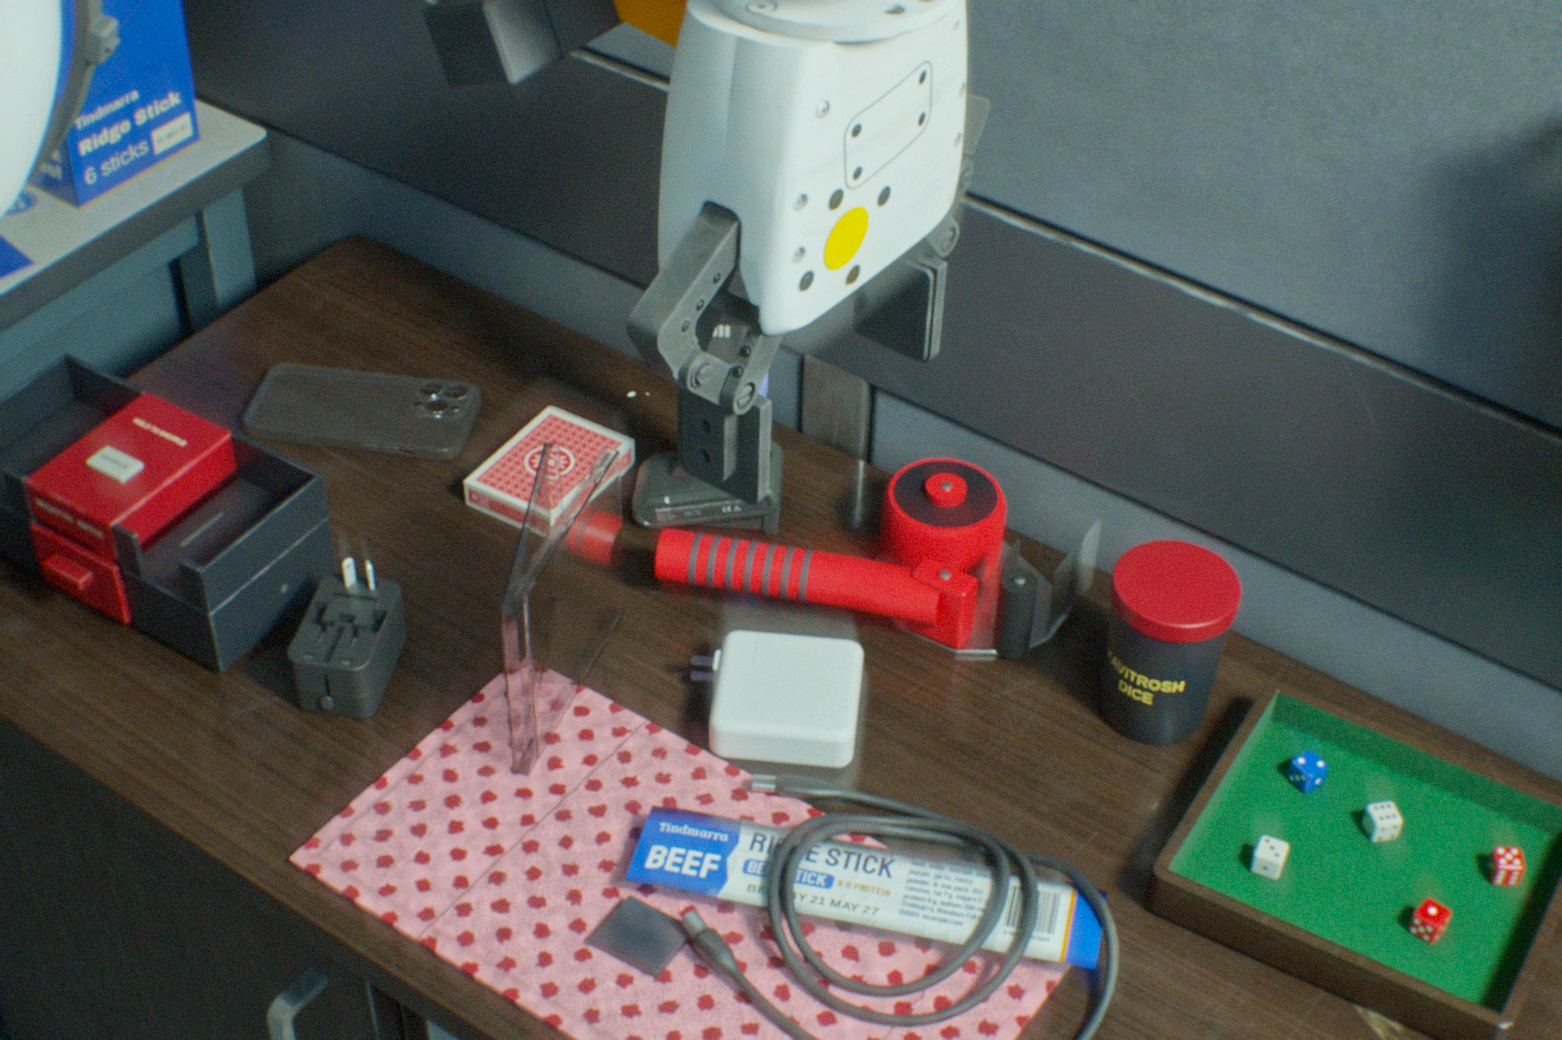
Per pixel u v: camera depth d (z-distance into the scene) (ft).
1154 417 4.154
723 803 3.919
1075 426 4.285
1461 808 3.950
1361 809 3.943
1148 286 3.990
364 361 4.896
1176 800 3.976
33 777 4.300
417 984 3.613
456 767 3.964
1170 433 4.152
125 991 4.676
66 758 3.969
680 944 3.653
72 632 4.214
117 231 4.956
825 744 3.957
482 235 5.046
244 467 4.286
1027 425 4.359
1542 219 3.451
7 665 4.139
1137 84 3.772
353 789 3.935
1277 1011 3.622
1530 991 3.660
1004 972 3.580
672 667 4.197
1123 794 3.984
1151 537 4.342
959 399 4.430
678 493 4.436
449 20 2.071
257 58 5.160
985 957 3.676
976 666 4.223
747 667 4.065
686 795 3.931
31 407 4.392
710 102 1.984
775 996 3.602
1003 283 4.191
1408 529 3.942
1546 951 3.727
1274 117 3.646
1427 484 3.862
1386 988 3.568
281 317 5.015
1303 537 4.099
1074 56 3.816
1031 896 3.671
